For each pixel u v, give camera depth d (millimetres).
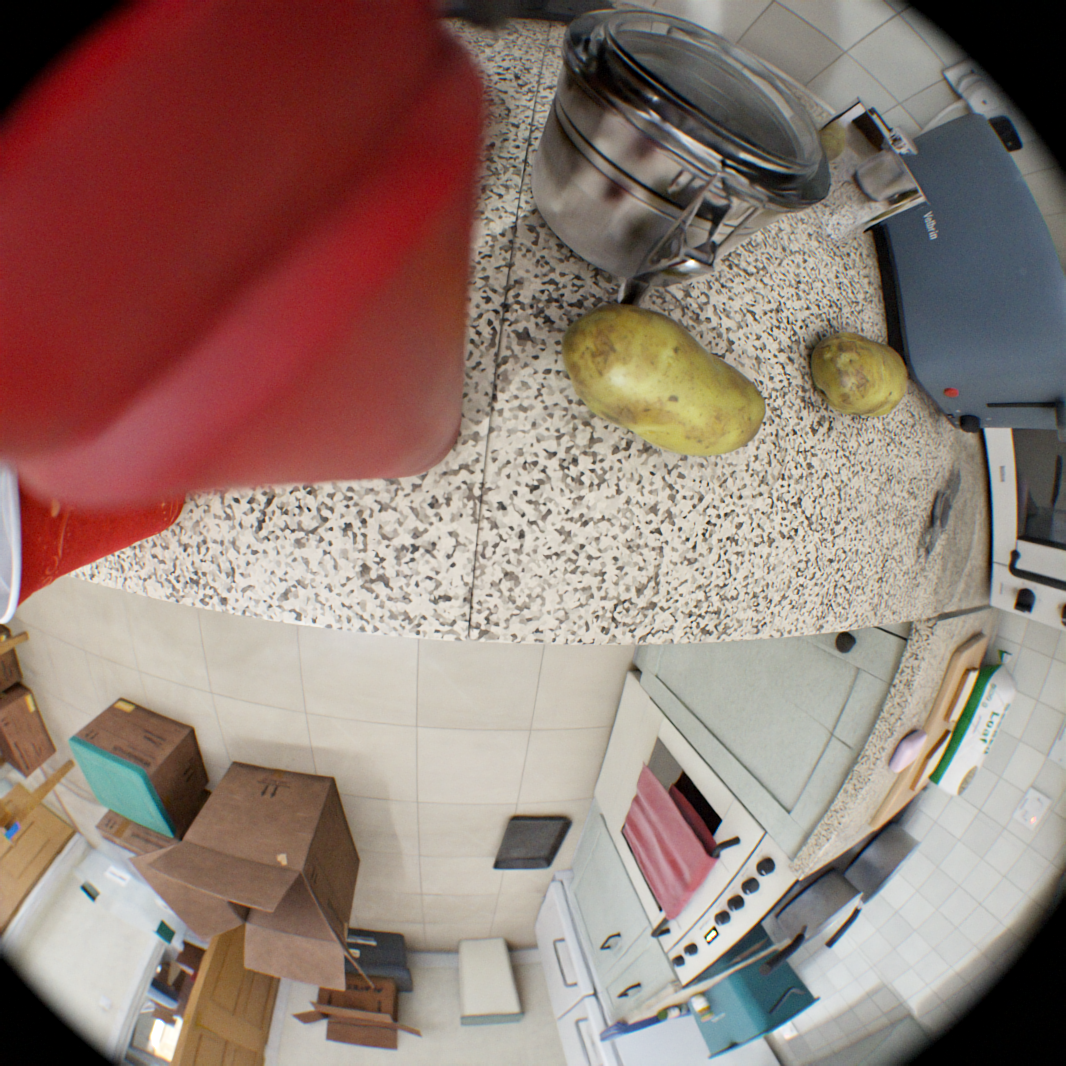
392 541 168
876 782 316
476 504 171
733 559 197
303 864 745
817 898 338
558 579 183
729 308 173
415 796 1216
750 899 431
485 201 147
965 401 154
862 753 335
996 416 136
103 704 961
